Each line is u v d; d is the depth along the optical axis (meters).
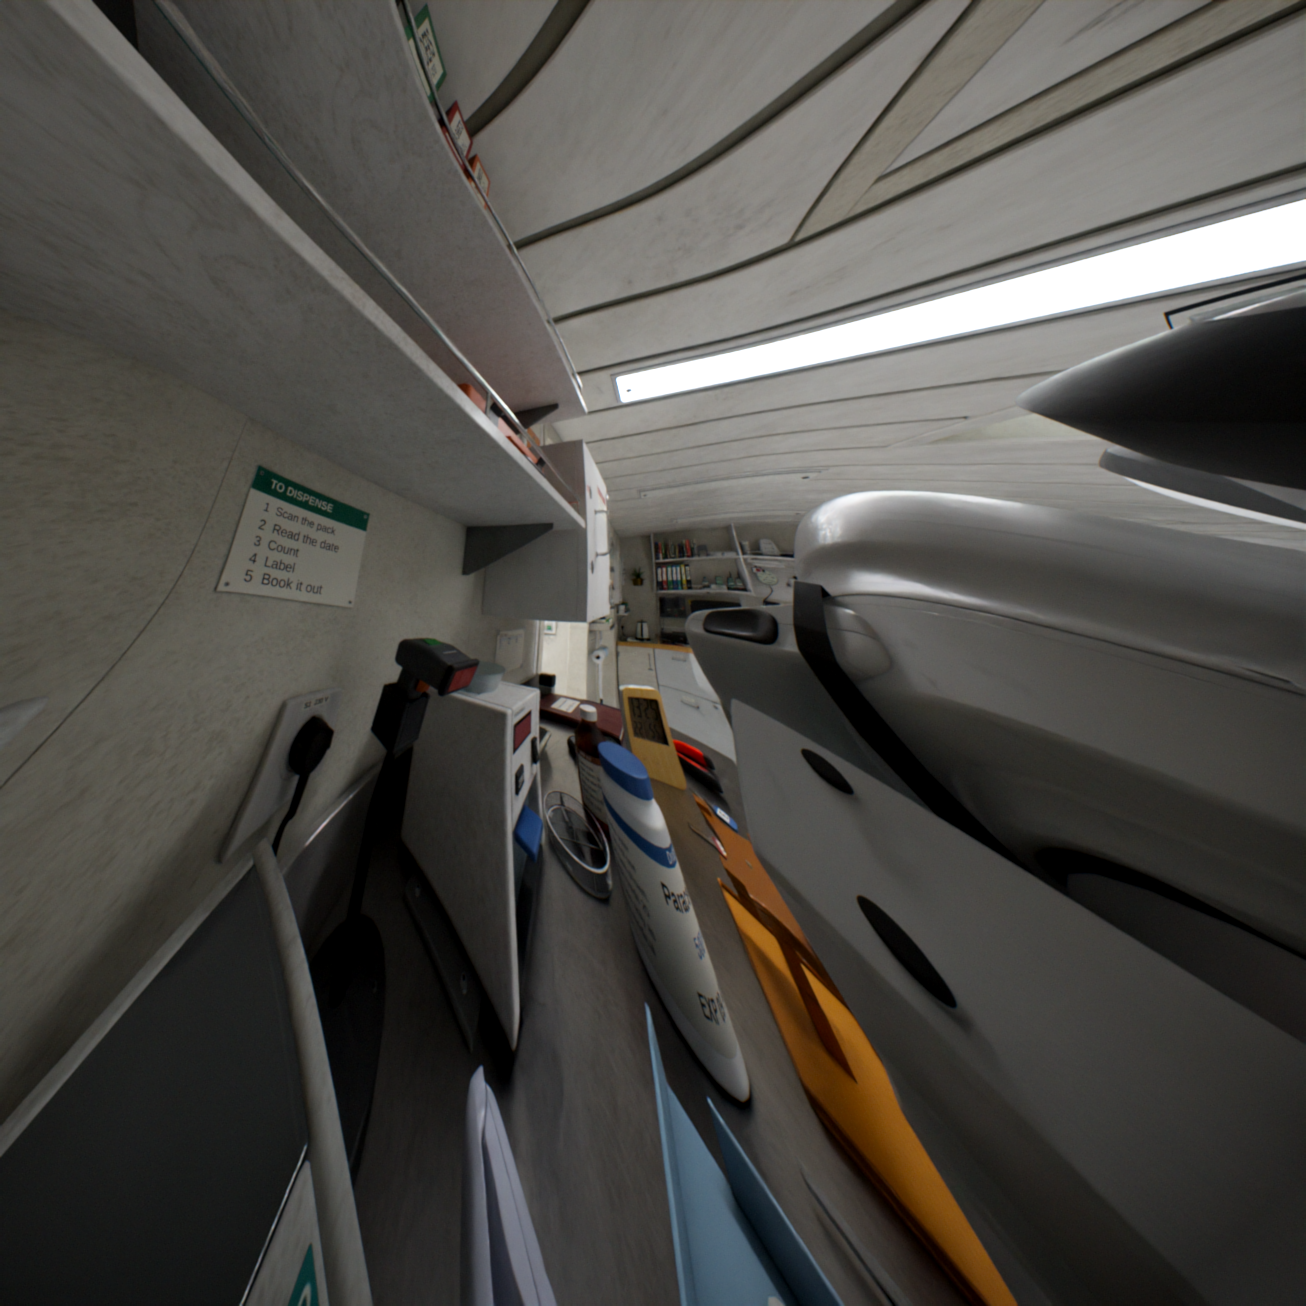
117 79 0.109
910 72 0.512
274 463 0.377
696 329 0.916
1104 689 0.102
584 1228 0.267
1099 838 0.095
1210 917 0.091
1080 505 1.809
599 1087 0.296
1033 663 0.107
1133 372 0.116
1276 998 0.087
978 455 1.444
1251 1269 0.074
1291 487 0.113
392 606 0.506
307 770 0.295
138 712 0.240
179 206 0.135
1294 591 0.130
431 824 0.357
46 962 0.231
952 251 0.708
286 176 0.348
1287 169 0.691
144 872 0.250
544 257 0.797
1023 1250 0.083
